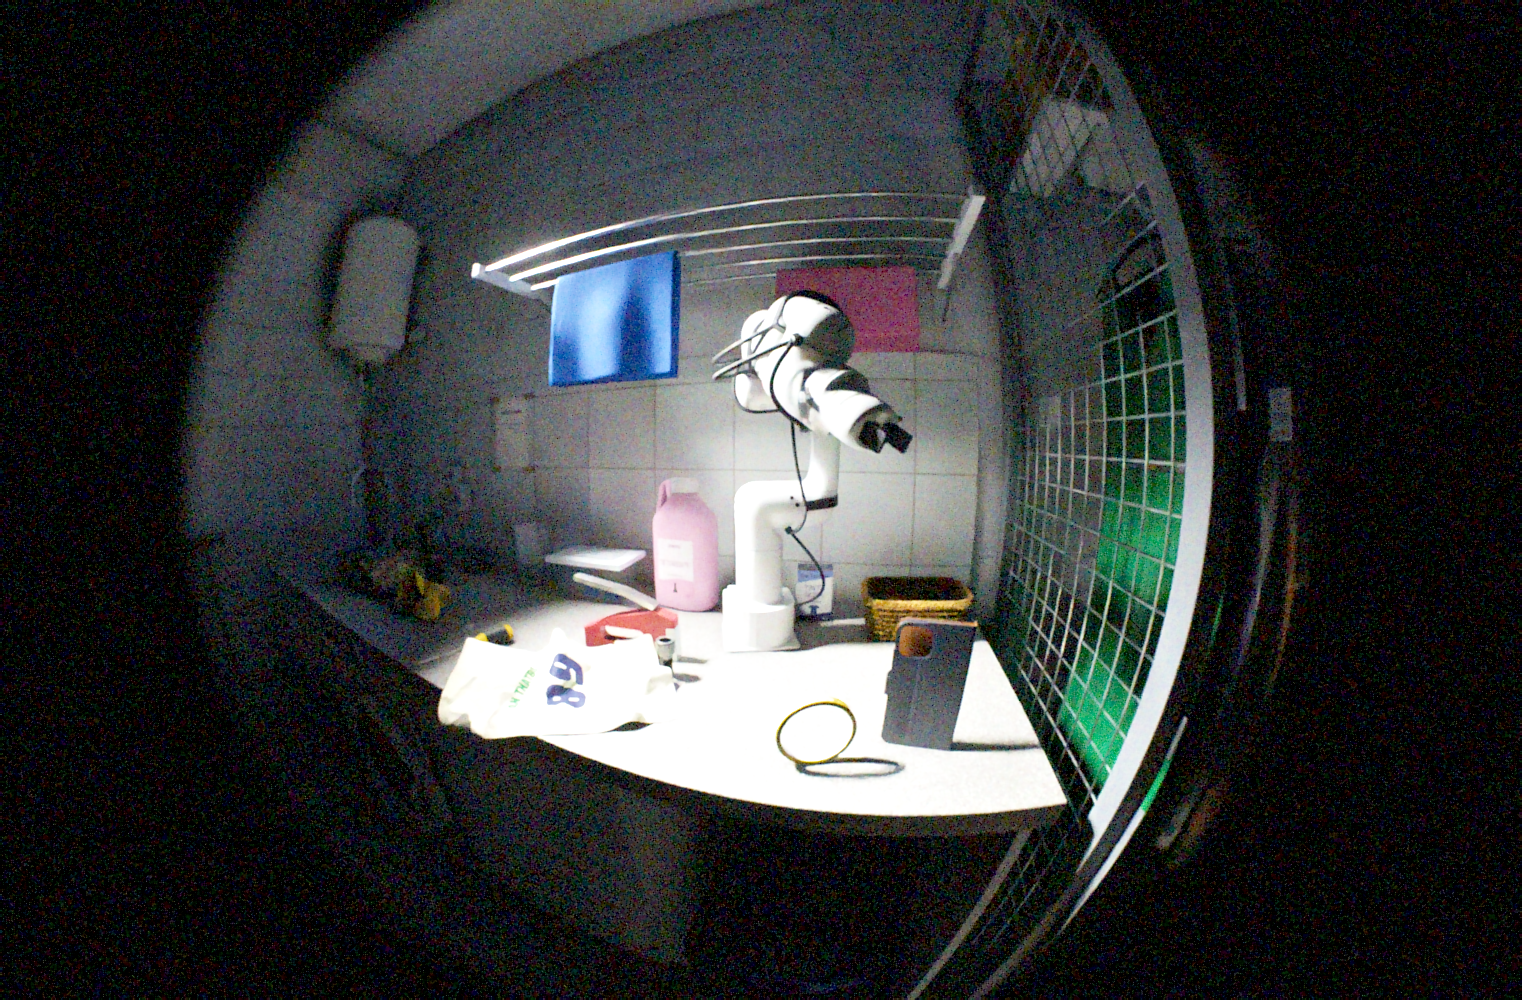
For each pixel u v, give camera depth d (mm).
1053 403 789
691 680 600
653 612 656
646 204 996
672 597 887
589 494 1088
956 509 861
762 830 898
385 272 1029
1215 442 205
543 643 680
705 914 760
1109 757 479
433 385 1259
